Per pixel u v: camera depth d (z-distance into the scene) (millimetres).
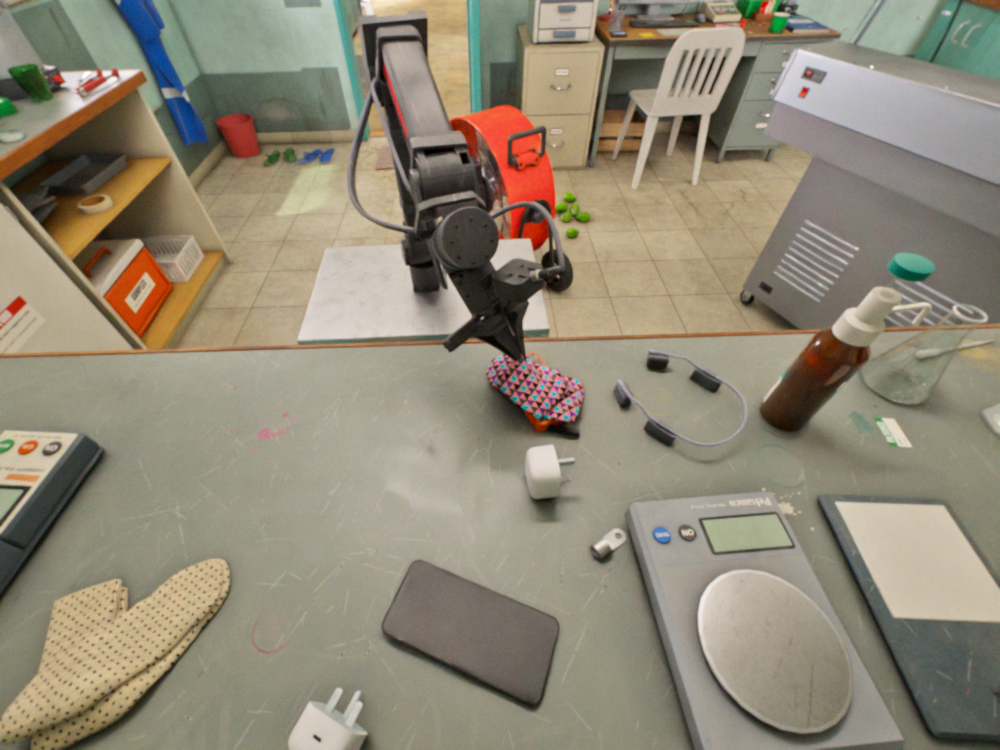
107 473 574
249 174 3127
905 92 1228
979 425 600
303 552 503
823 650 389
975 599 447
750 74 2686
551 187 1811
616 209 2731
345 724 370
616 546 500
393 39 541
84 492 557
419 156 485
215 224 2692
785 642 393
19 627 458
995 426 599
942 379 654
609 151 3263
